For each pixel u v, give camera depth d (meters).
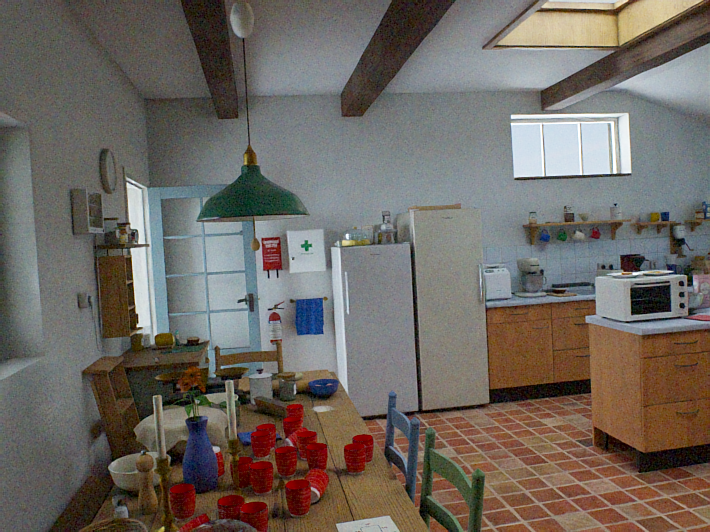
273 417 2.667
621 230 6.144
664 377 3.622
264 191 1.950
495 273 5.441
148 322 5.280
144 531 1.467
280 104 5.582
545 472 3.792
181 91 5.214
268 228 5.599
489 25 3.971
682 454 3.714
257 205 1.907
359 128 5.701
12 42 2.376
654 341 3.603
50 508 2.484
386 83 4.528
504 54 4.651
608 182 6.107
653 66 4.453
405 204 5.790
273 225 5.605
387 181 5.756
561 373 5.441
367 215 5.736
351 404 2.810
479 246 5.213
